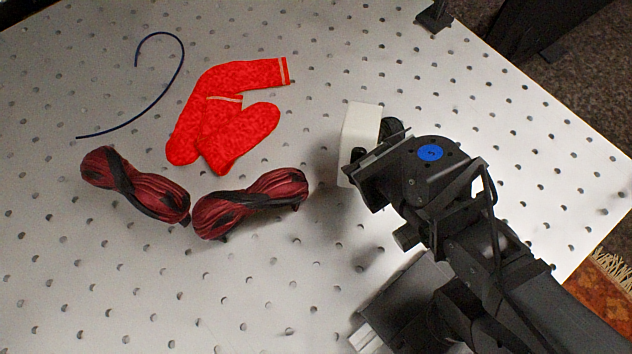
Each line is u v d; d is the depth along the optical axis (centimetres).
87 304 65.6
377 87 82.1
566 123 80.6
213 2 90.2
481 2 200.5
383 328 60.3
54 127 77.8
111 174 59.3
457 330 50.7
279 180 58.9
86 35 86.3
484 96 81.5
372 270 68.1
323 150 77.9
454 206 44.2
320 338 64.0
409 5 90.5
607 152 77.1
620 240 155.5
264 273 67.8
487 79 83.1
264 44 85.9
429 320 59.3
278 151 76.4
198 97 79.9
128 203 72.2
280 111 79.7
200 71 83.1
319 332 64.4
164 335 63.9
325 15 89.1
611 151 77.1
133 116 78.9
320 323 64.9
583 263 151.6
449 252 44.2
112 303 65.7
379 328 60.3
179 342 63.6
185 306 65.6
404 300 61.9
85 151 76.0
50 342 63.4
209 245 69.5
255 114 78.6
